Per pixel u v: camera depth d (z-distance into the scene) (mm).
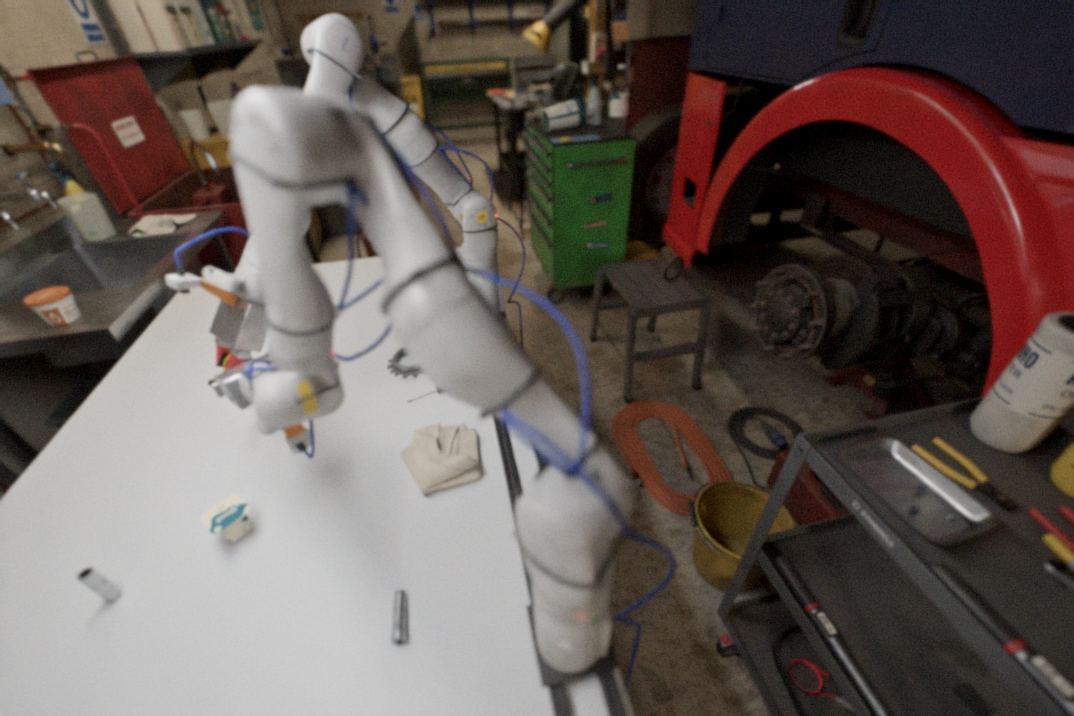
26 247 1636
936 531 736
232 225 2134
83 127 1764
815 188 2527
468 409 1022
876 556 1087
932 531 736
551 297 3002
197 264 1830
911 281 1632
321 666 623
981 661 908
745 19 1883
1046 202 1021
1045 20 990
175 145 2525
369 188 435
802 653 1245
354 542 770
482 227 1126
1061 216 1006
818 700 1160
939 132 1152
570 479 420
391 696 593
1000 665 583
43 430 1601
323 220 4012
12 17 1752
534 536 416
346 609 682
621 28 5770
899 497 788
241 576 728
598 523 403
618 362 2523
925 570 665
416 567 731
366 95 919
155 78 2560
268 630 662
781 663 1228
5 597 714
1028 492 800
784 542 1122
